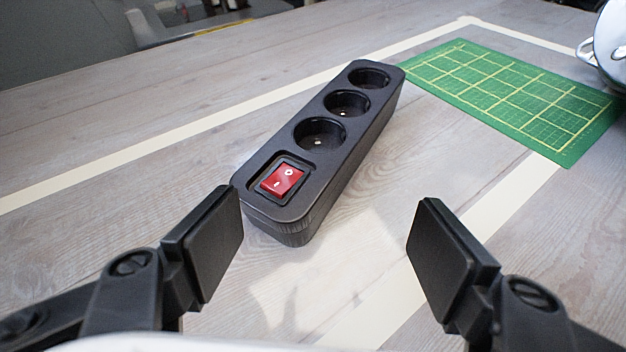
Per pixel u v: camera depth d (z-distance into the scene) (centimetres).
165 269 6.1
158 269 5.5
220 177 26.4
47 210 24.4
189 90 37.8
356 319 17.4
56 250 21.6
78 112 35.2
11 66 96.3
